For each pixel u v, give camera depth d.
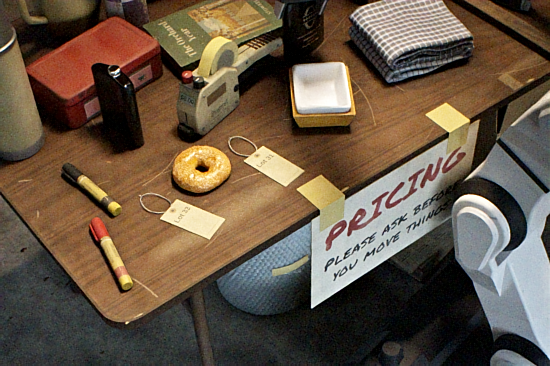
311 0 1.394
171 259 1.305
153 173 1.403
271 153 1.406
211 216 1.342
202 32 1.547
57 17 1.542
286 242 1.941
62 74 1.453
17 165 1.439
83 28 1.581
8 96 1.333
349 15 1.506
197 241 1.320
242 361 2.087
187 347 2.119
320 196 1.351
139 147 1.437
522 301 1.587
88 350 2.135
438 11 1.497
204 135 1.442
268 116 1.456
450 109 1.440
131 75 1.478
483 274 1.557
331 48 1.544
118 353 2.124
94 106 1.465
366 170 1.375
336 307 2.150
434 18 1.481
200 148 1.386
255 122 1.450
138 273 1.296
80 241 1.337
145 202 1.370
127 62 1.455
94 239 1.337
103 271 1.303
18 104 1.356
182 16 1.578
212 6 1.589
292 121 1.446
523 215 1.433
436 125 1.421
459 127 1.417
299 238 1.959
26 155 1.438
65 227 1.355
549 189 1.366
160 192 1.379
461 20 1.572
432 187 1.499
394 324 1.881
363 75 1.499
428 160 1.430
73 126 1.468
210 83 1.376
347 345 2.090
